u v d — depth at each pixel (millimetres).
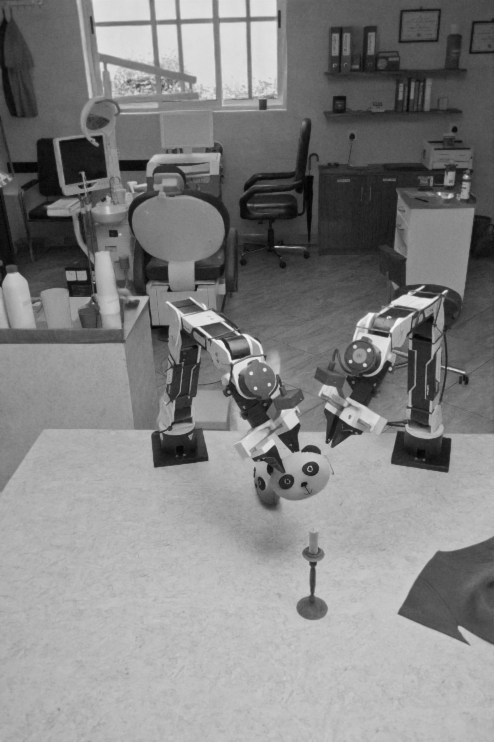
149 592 1270
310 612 1202
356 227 5745
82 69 5696
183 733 1005
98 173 4252
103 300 2250
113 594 1267
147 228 3932
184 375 1528
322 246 5838
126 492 1561
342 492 1539
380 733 996
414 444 1623
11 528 1453
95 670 1112
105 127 4063
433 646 1138
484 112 5679
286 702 1048
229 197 6128
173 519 1466
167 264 4145
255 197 5722
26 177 6146
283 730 1005
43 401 2414
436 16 5363
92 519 1474
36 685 1089
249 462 1661
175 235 3941
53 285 5352
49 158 5955
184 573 1313
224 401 2682
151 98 4311
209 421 2544
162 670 1108
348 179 5563
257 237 6274
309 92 5682
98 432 1813
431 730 998
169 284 4100
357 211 5681
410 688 1065
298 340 4208
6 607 1245
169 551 1372
